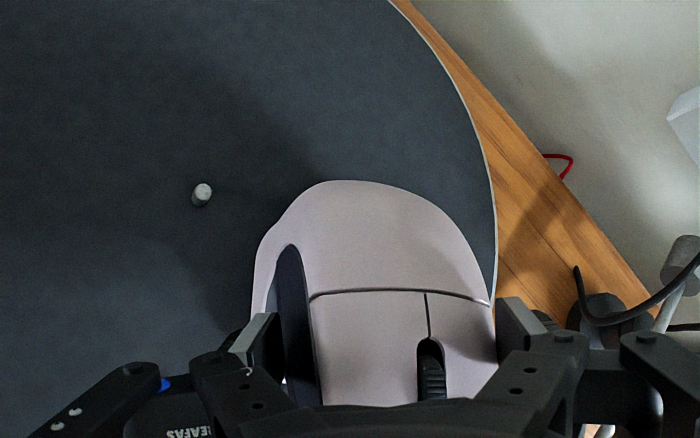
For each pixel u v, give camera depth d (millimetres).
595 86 335
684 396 89
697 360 100
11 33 201
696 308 399
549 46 338
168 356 201
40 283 187
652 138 330
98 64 214
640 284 341
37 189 194
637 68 305
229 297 215
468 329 161
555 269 313
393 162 259
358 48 266
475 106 316
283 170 236
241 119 234
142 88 219
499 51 369
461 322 161
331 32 262
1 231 185
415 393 145
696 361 99
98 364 190
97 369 189
